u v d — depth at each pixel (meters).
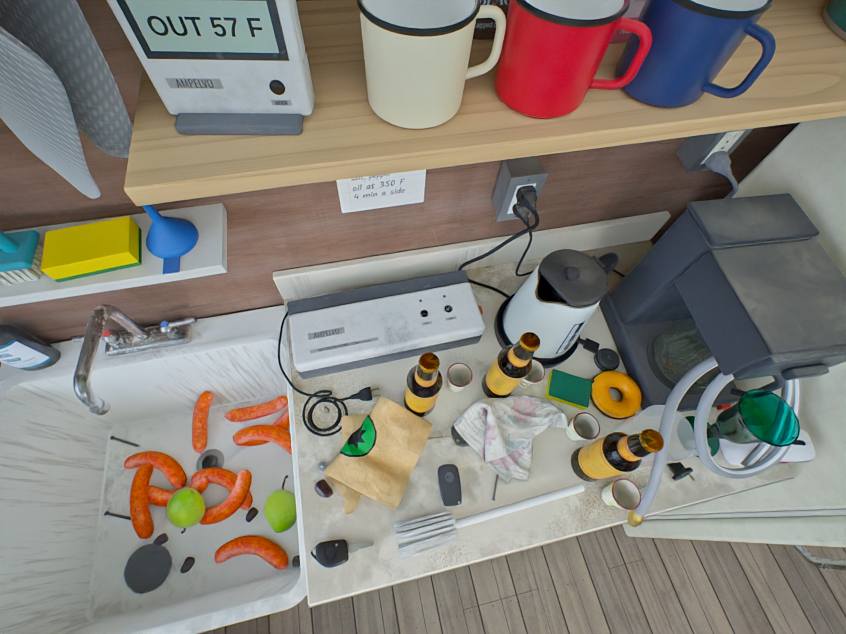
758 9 0.295
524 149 0.348
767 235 0.608
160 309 0.858
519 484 0.734
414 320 0.793
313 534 0.684
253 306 0.925
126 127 0.330
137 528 0.943
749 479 0.753
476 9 0.279
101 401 0.666
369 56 0.301
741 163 0.850
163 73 0.296
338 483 0.711
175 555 0.963
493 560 1.449
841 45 0.430
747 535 0.914
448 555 0.677
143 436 1.087
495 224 0.851
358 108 0.350
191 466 1.057
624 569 1.452
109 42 0.424
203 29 0.271
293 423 0.808
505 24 0.313
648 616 1.389
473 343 0.852
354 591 0.649
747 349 0.561
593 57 0.307
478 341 0.849
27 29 0.264
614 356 0.825
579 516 0.713
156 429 1.097
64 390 0.883
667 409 0.645
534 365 0.792
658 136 0.370
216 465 1.095
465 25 0.275
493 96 0.367
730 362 0.591
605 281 0.687
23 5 0.250
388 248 0.843
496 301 0.914
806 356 0.542
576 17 0.343
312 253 0.803
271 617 1.347
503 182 0.702
